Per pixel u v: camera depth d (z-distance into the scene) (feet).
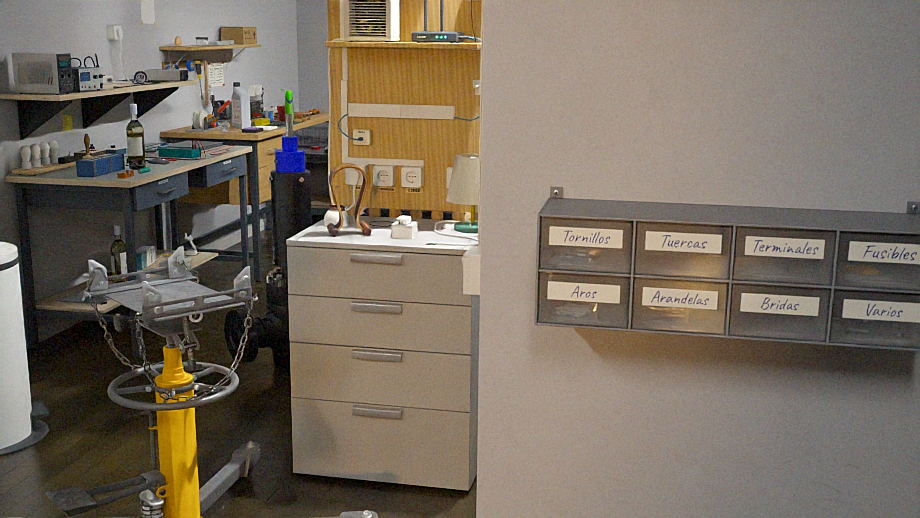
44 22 15.020
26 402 11.643
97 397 13.102
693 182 5.128
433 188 11.350
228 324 13.990
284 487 10.621
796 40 4.881
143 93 17.631
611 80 5.098
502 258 5.419
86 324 16.238
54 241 15.579
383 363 10.352
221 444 11.685
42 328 15.358
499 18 5.142
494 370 5.569
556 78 5.151
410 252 10.072
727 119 5.027
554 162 5.248
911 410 5.161
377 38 10.621
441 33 10.466
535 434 5.604
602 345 5.414
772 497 5.411
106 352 14.879
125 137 17.473
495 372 5.571
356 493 10.503
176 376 8.792
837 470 5.307
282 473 10.951
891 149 4.904
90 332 15.825
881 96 4.860
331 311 10.340
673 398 5.400
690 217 4.777
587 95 5.138
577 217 4.790
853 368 5.173
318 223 11.117
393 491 10.557
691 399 5.381
